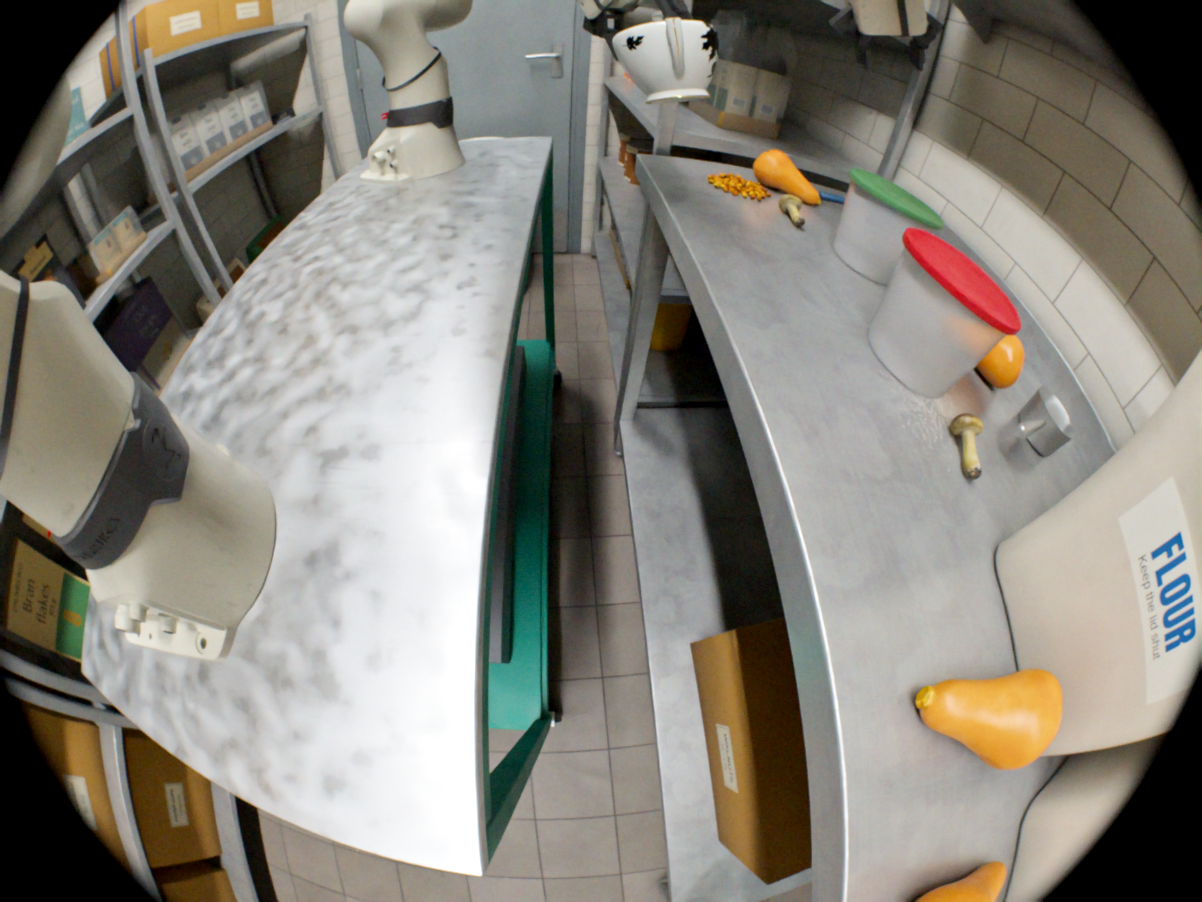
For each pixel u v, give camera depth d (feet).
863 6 0.610
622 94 2.743
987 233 1.309
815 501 0.721
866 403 0.885
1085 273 0.725
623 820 2.202
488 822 0.512
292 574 0.670
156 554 0.384
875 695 0.496
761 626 1.881
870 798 0.376
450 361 1.034
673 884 1.457
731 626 2.650
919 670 0.511
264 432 0.864
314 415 0.908
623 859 1.962
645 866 1.915
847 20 0.727
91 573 0.288
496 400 0.967
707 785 1.953
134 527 0.332
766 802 1.304
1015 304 1.202
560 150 4.824
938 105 1.265
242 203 3.712
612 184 4.154
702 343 4.516
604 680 2.942
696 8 2.428
